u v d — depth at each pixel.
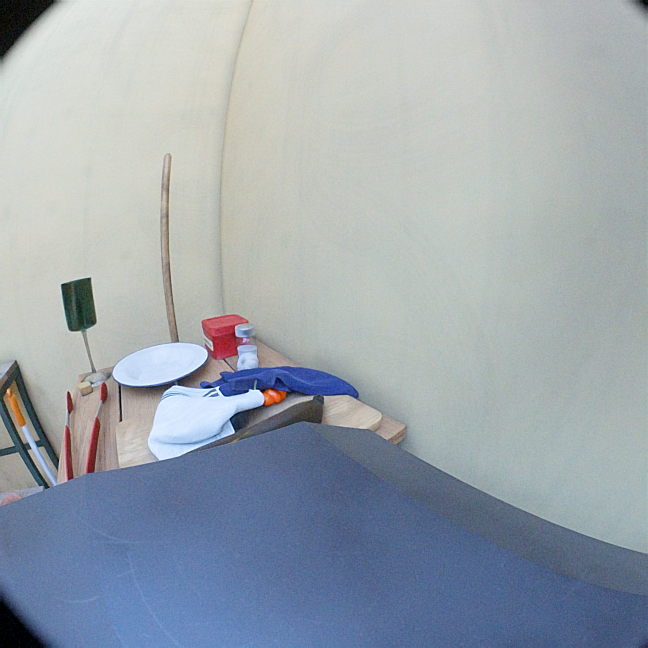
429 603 0.062
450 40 0.197
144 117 0.520
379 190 0.348
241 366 0.504
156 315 0.755
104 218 0.554
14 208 0.297
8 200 0.267
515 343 0.259
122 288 0.654
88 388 0.375
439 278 0.314
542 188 0.201
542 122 0.174
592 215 0.171
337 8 0.283
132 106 0.472
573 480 0.213
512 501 0.276
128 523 0.071
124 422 0.304
